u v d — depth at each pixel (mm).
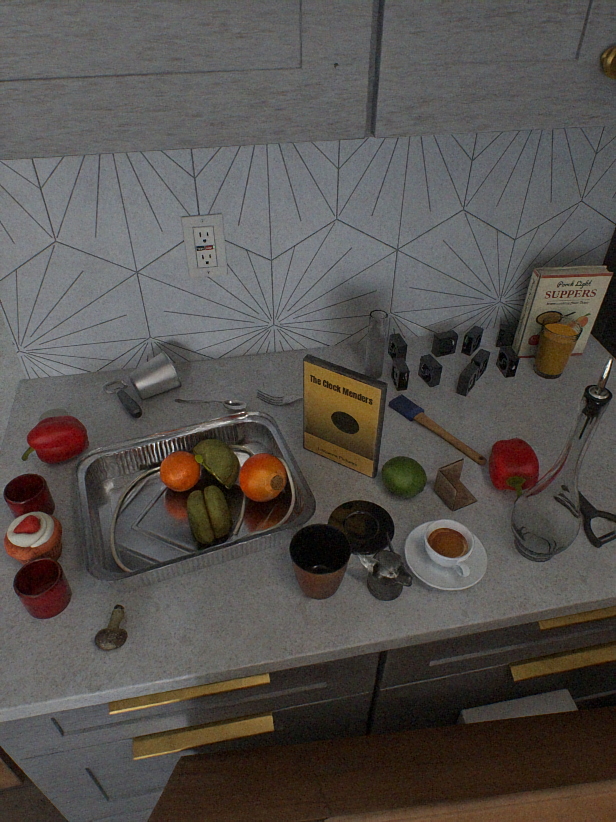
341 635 762
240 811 602
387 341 1257
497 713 1012
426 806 568
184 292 1097
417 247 1130
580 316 1157
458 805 568
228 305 1132
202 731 854
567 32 633
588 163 1085
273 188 1003
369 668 843
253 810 602
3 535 875
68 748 825
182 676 721
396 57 611
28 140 595
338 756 792
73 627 767
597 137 1055
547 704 1023
